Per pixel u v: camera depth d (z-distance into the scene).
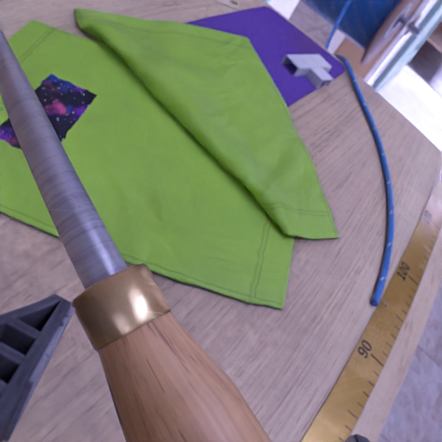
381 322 0.326
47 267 0.246
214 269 0.289
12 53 0.108
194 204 0.314
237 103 0.398
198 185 0.327
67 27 0.383
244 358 0.264
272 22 0.555
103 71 0.361
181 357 0.089
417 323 0.344
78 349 0.227
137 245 0.275
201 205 0.317
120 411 0.089
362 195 0.413
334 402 0.269
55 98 0.319
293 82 0.477
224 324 0.272
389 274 0.364
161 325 0.092
